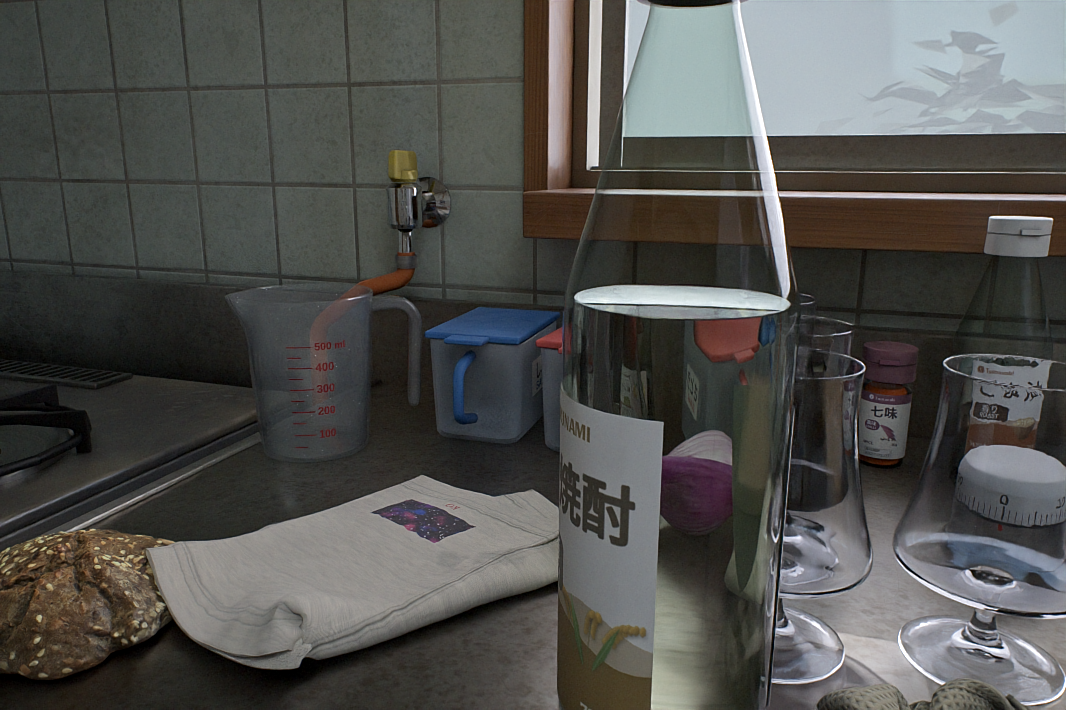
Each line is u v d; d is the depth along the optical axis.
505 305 0.830
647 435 0.256
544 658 0.395
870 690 0.311
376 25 0.840
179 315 0.980
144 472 0.674
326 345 0.626
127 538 0.452
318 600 0.394
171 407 0.810
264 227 0.942
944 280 0.720
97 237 1.027
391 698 0.365
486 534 0.511
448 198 0.856
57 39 0.977
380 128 0.865
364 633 0.394
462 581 0.434
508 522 0.529
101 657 0.387
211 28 0.905
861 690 0.310
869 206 0.647
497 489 0.601
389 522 0.526
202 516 0.552
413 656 0.396
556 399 0.832
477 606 0.441
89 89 0.979
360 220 0.898
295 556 0.481
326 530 0.516
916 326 0.736
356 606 0.404
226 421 0.767
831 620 0.430
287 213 0.927
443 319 0.854
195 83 0.928
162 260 1.002
